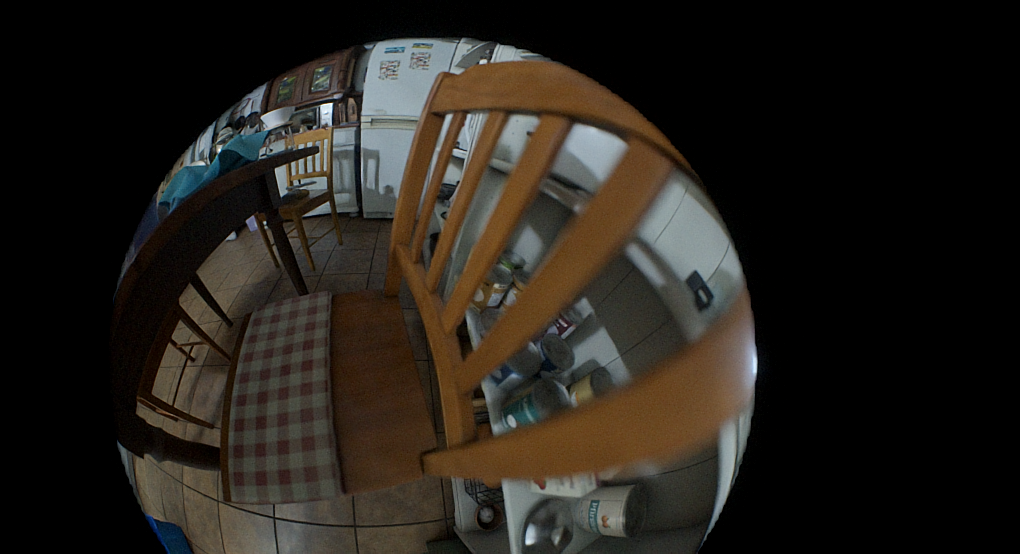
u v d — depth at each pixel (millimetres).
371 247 1268
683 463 123
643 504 166
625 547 143
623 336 279
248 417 223
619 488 208
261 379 258
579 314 380
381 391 298
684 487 103
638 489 181
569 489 189
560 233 403
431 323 241
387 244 1314
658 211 130
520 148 230
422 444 268
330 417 255
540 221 388
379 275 1108
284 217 717
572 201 128
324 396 266
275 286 955
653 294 200
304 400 257
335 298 380
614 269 276
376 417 277
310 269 1041
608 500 206
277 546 382
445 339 212
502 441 97
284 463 206
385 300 397
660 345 199
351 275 1076
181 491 293
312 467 213
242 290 906
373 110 633
